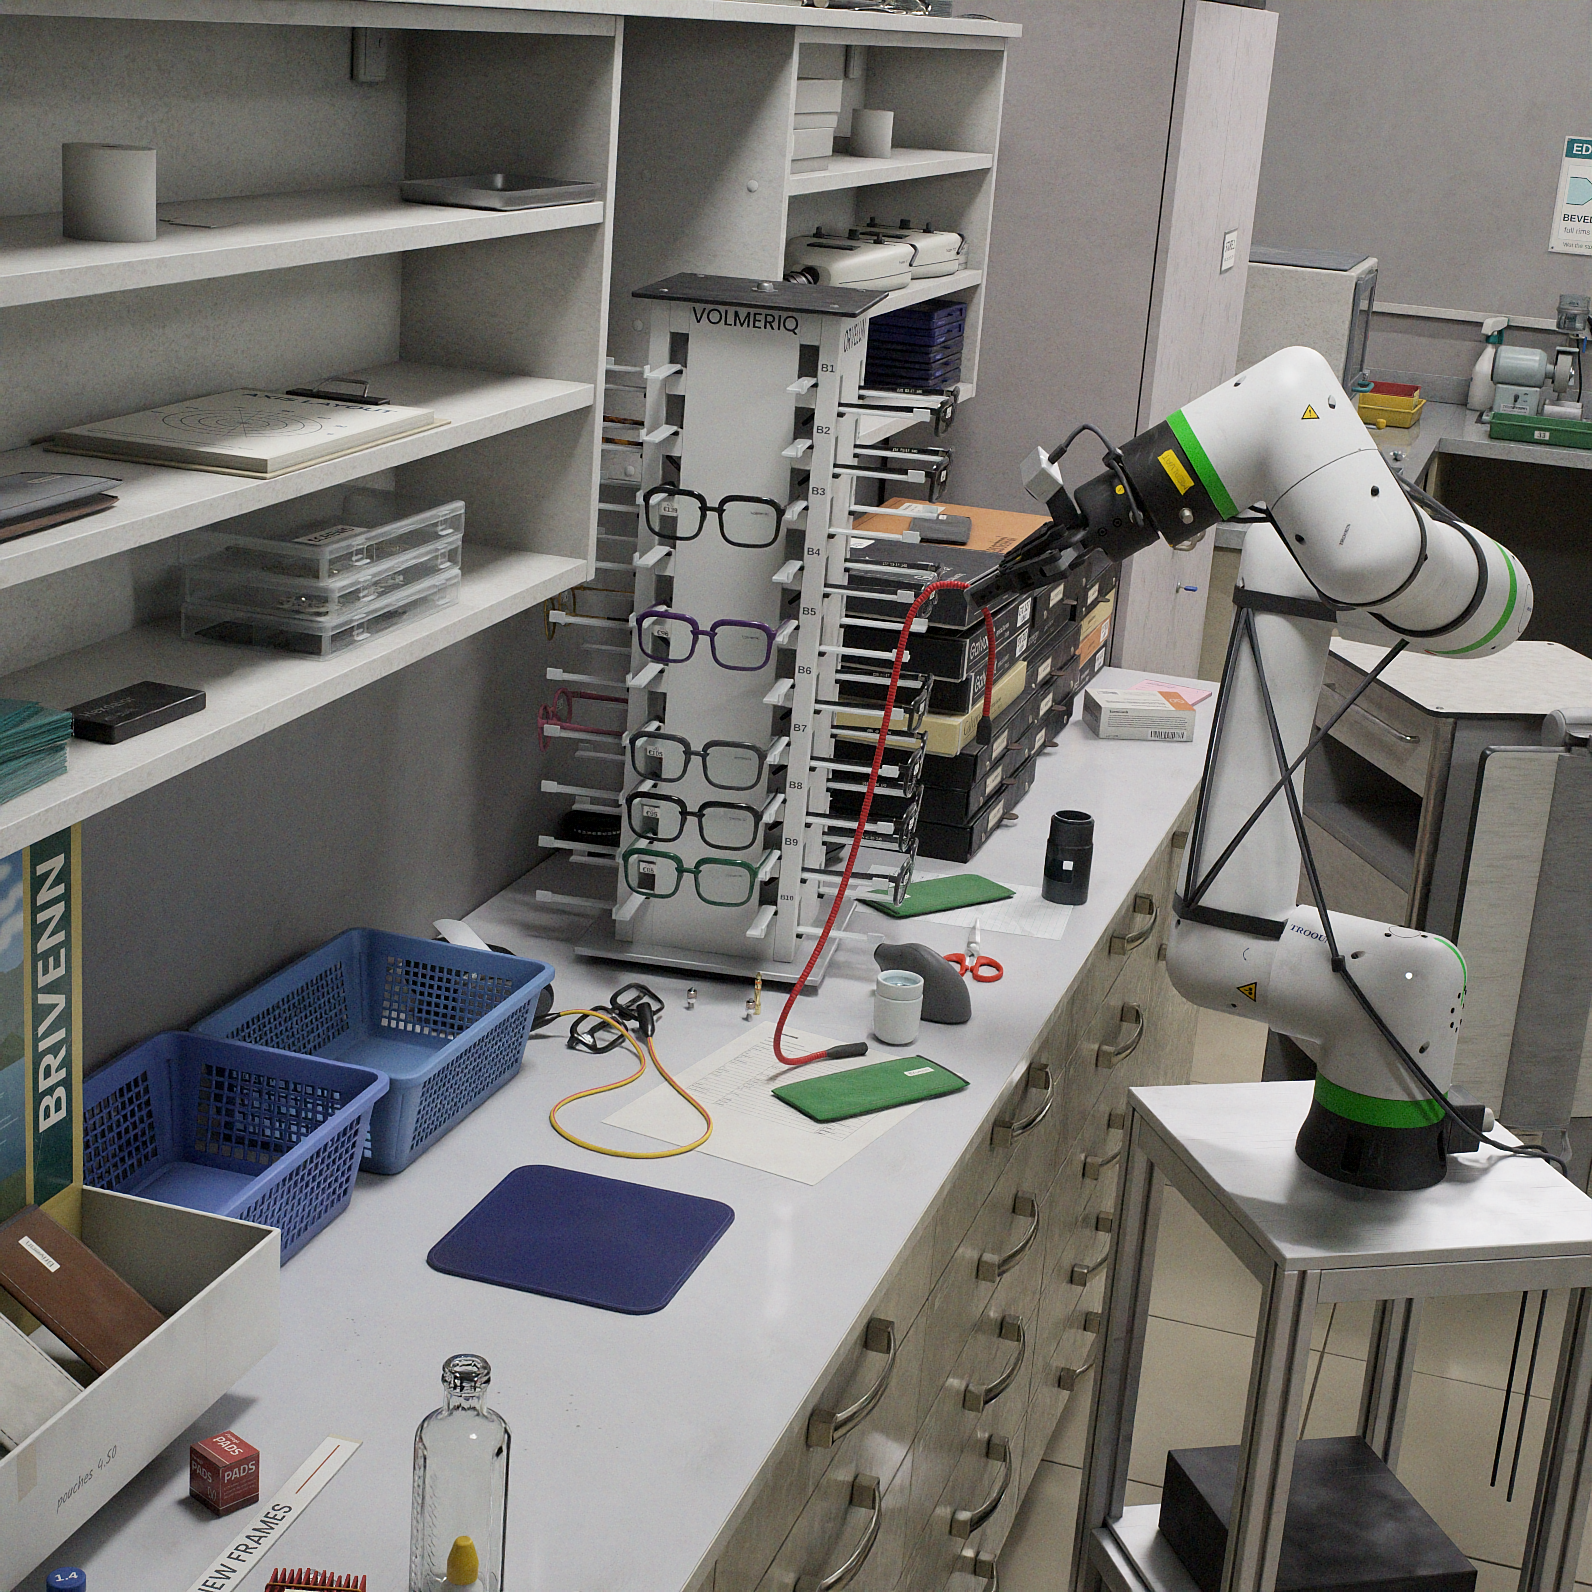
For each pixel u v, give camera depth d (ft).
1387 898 12.929
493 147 7.530
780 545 8.197
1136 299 12.730
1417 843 12.570
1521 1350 12.385
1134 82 12.472
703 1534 5.468
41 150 5.879
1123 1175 9.476
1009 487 13.161
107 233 5.425
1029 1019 8.439
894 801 9.942
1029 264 12.845
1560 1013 12.571
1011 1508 9.925
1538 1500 8.881
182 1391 5.422
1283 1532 9.201
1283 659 8.711
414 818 8.467
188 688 5.909
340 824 7.947
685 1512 5.542
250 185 6.792
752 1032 8.152
